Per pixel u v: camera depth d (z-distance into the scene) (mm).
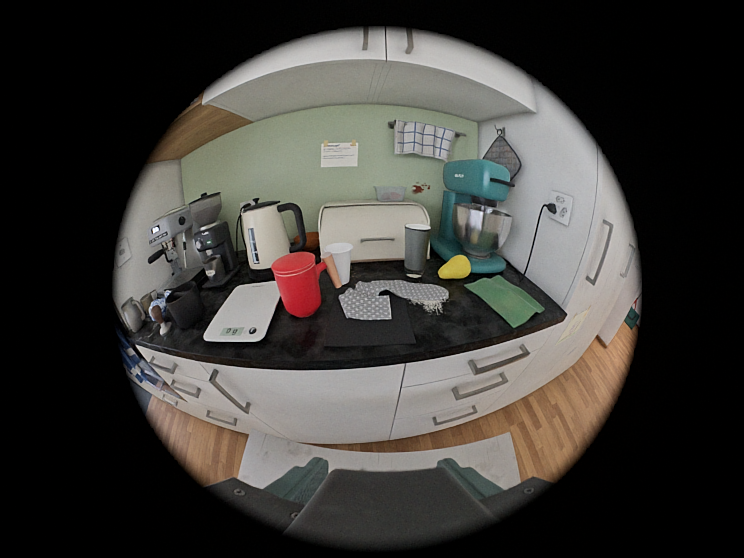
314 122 525
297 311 352
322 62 186
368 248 553
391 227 554
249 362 276
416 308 400
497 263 526
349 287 468
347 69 243
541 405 815
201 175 514
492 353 385
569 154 222
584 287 331
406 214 573
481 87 253
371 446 793
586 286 332
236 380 340
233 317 338
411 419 567
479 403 613
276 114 455
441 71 220
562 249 358
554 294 406
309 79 264
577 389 783
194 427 614
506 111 345
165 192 389
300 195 693
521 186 468
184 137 257
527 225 489
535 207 433
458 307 400
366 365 304
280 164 601
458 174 508
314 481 64
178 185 467
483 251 521
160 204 379
